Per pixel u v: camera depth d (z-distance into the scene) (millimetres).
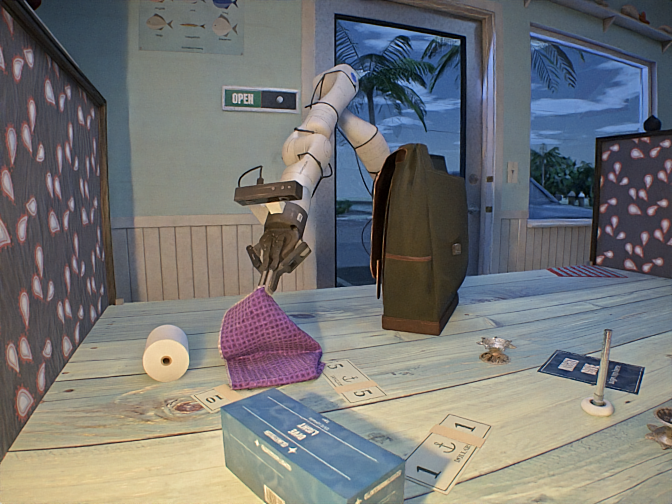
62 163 716
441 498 377
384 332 887
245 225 1722
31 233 558
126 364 695
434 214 831
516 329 890
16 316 488
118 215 1546
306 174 804
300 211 759
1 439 403
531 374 655
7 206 476
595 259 1717
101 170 1035
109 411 531
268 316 686
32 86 554
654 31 2333
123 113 1504
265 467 361
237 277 1737
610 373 637
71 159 776
